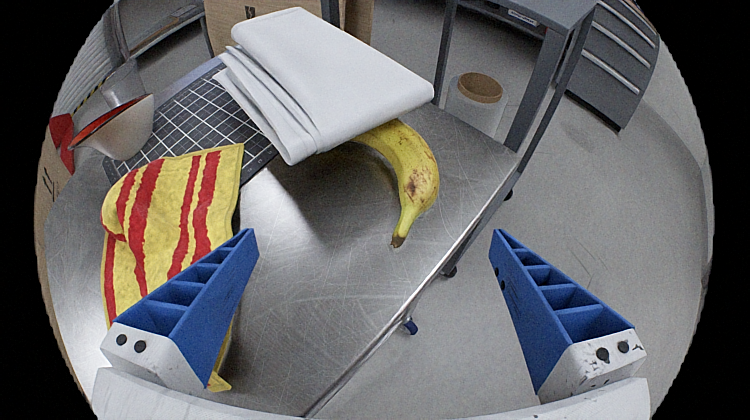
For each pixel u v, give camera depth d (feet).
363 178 0.859
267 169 0.876
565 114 4.566
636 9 2.080
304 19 0.957
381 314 0.666
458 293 2.969
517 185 3.687
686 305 2.635
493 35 6.040
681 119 3.991
